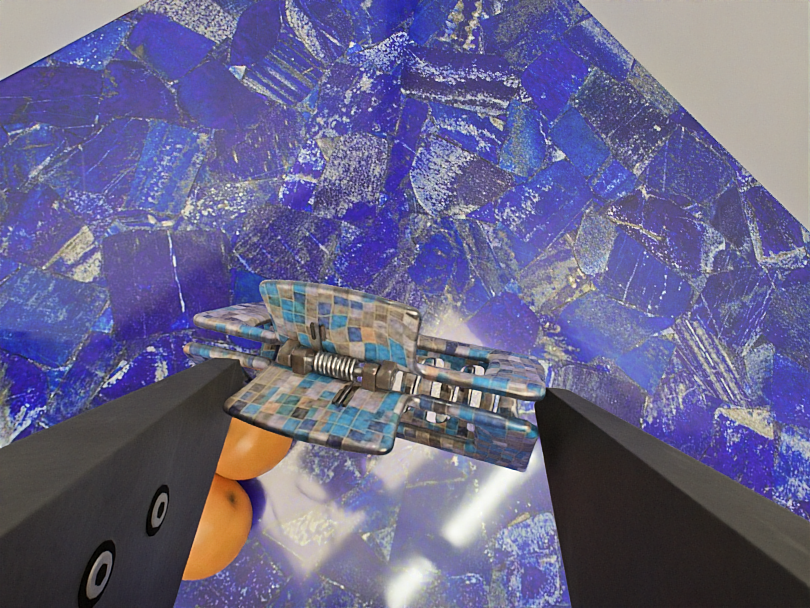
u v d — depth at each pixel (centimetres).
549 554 40.8
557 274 46.6
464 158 48.2
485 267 45.9
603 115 51.4
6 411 38.3
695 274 48.4
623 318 46.4
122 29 46.8
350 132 47.3
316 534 38.9
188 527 10.0
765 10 41.6
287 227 44.4
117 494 6.8
